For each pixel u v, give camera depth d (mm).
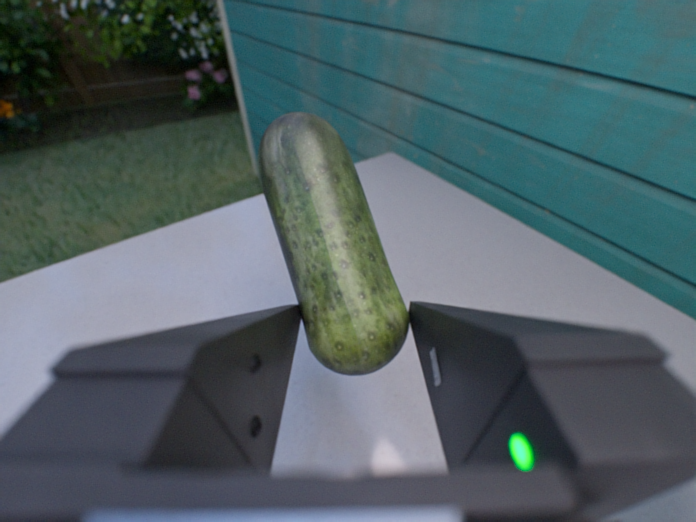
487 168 635
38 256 1309
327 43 850
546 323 60
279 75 1145
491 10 494
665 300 484
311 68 964
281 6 939
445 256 390
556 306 340
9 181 1690
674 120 385
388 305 120
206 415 50
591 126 460
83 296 304
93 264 337
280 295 324
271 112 1350
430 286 349
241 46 1288
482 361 59
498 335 52
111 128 2381
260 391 78
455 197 504
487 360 57
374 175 541
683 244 434
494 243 418
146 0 1935
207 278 334
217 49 2500
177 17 2103
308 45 922
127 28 2017
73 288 311
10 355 253
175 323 289
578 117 468
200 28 2186
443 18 563
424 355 110
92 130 2331
